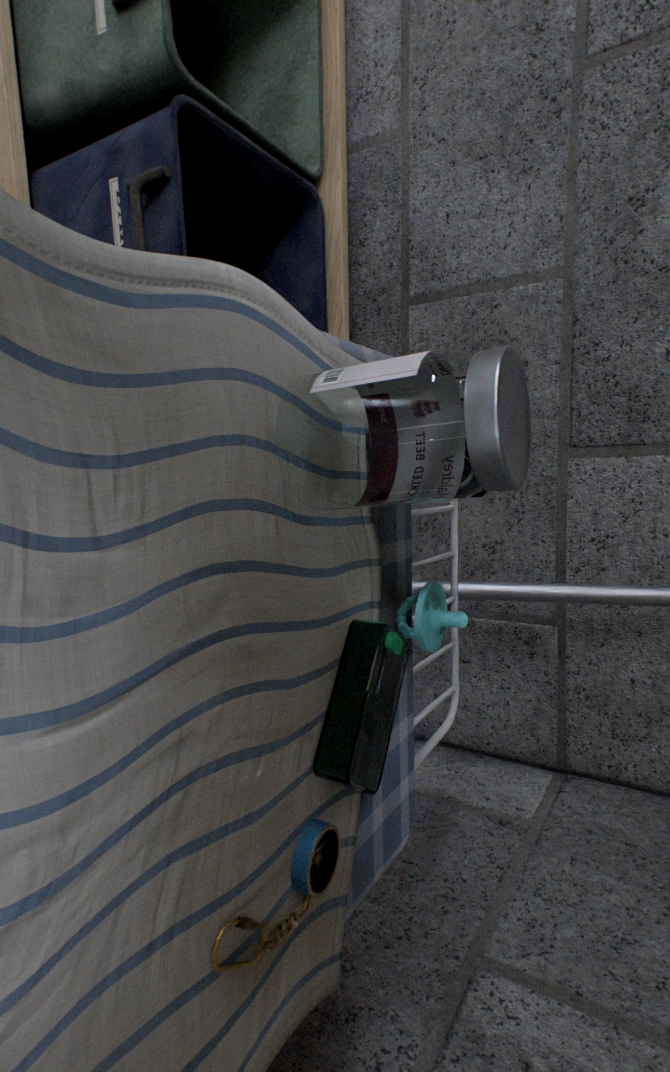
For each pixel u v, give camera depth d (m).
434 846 0.698
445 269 0.885
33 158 0.861
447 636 0.932
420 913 0.596
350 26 0.925
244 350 0.304
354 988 0.515
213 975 0.301
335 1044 0.468
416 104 0.886
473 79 0.845
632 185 0.763
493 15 0.827
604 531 0.810
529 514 0.856
